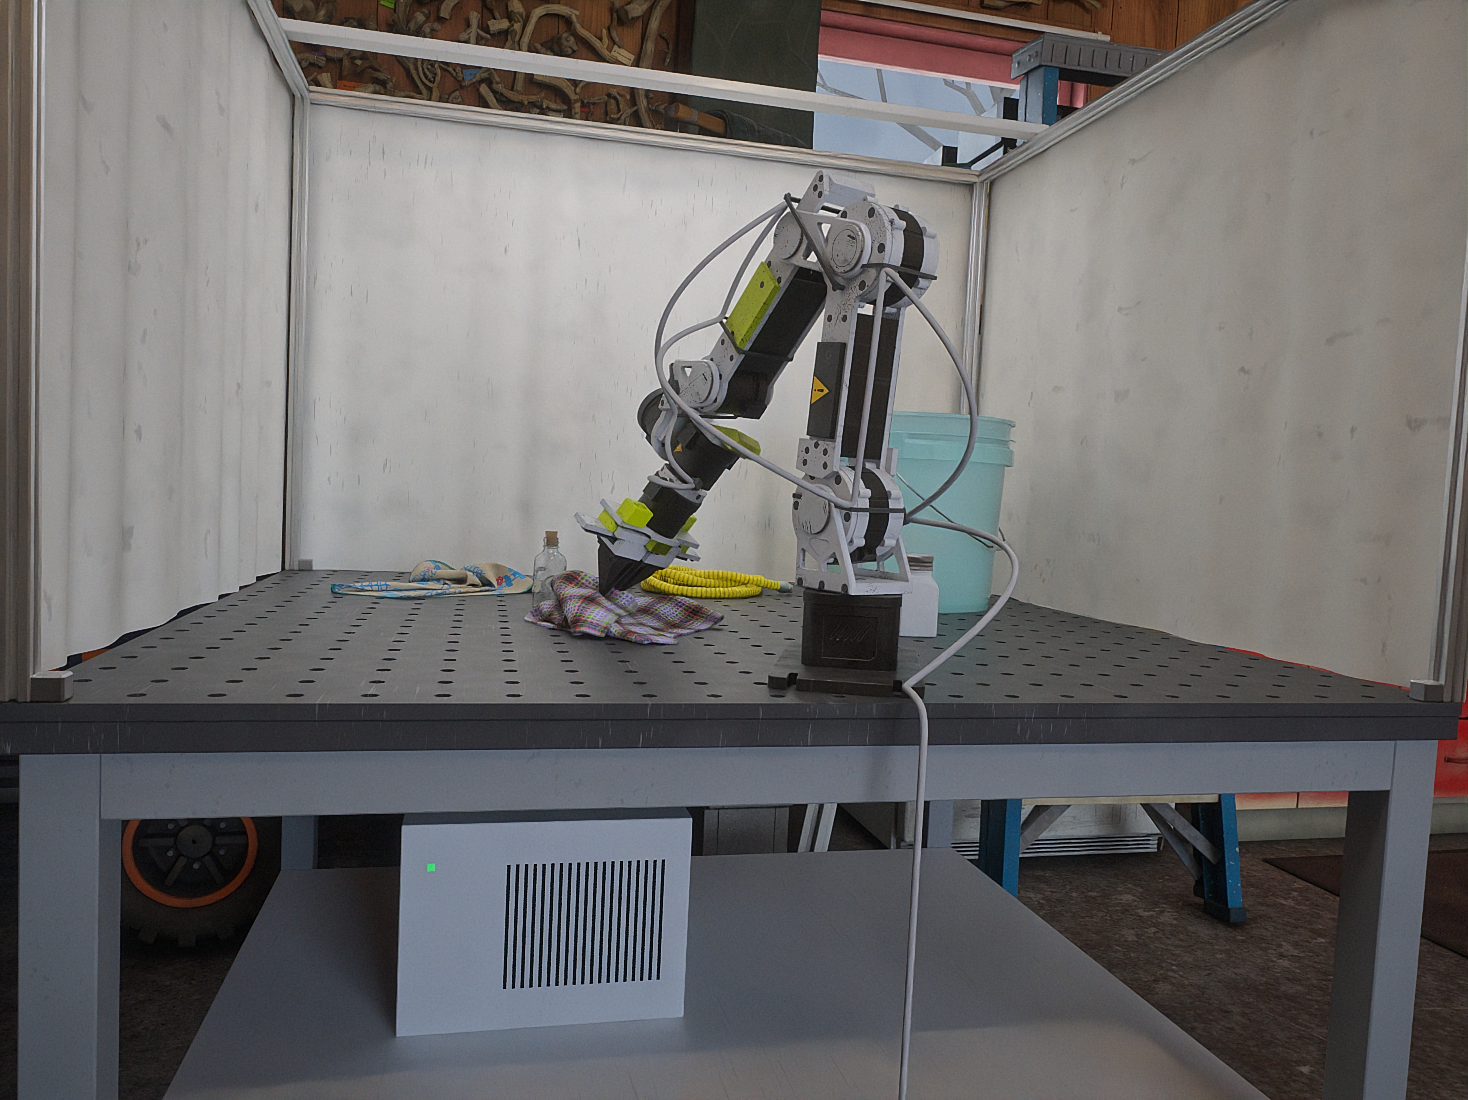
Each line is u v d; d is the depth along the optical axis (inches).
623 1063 45.60
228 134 50.46
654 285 71.14
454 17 108.33
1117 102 58.99
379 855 94.62
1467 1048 69.09
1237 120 50.14
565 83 108.81
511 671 35.10
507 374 69.33
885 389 37.26
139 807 28.19
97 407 34.68
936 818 75.74
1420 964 81.89
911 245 34.97
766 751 32.11
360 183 66.52
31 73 26.07
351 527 67.86
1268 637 47.28
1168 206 55.48
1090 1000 53.48
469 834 46.90
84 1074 28.36
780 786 32.29
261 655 35.50
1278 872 101.49
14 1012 64.95
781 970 55.19
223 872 75.60
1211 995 74.93
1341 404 43.88
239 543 53.51
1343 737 36.45
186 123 43.00
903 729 32.66
